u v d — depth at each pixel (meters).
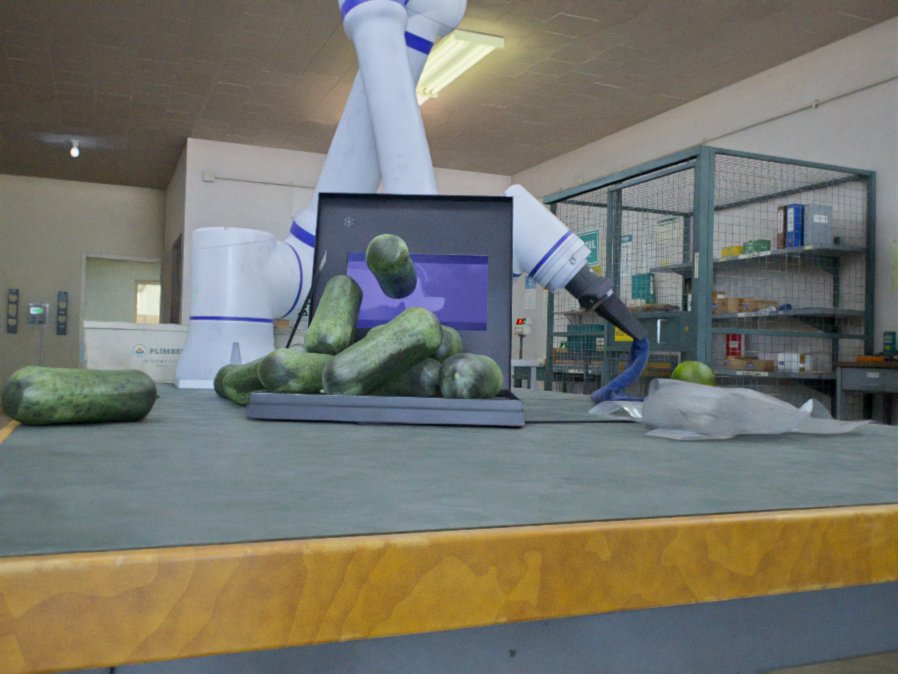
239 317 1.558
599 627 0.428
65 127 8.356
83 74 6.707
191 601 0.304
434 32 1.581
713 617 0.455
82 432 0.703
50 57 6.334
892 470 0.594
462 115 7.567
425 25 1.556
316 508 0.391
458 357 0.865
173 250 9.885
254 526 0.347
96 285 15.048
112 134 8.586
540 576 0.358
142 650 0.297
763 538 0.405
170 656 0.301
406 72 1.402
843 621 0.492
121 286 15.208
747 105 6.366
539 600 0.358
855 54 5.457
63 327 10.981
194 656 0.304
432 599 0.339
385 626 0.332
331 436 0.726
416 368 0.911
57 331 10.966
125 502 0.393
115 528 0.336
